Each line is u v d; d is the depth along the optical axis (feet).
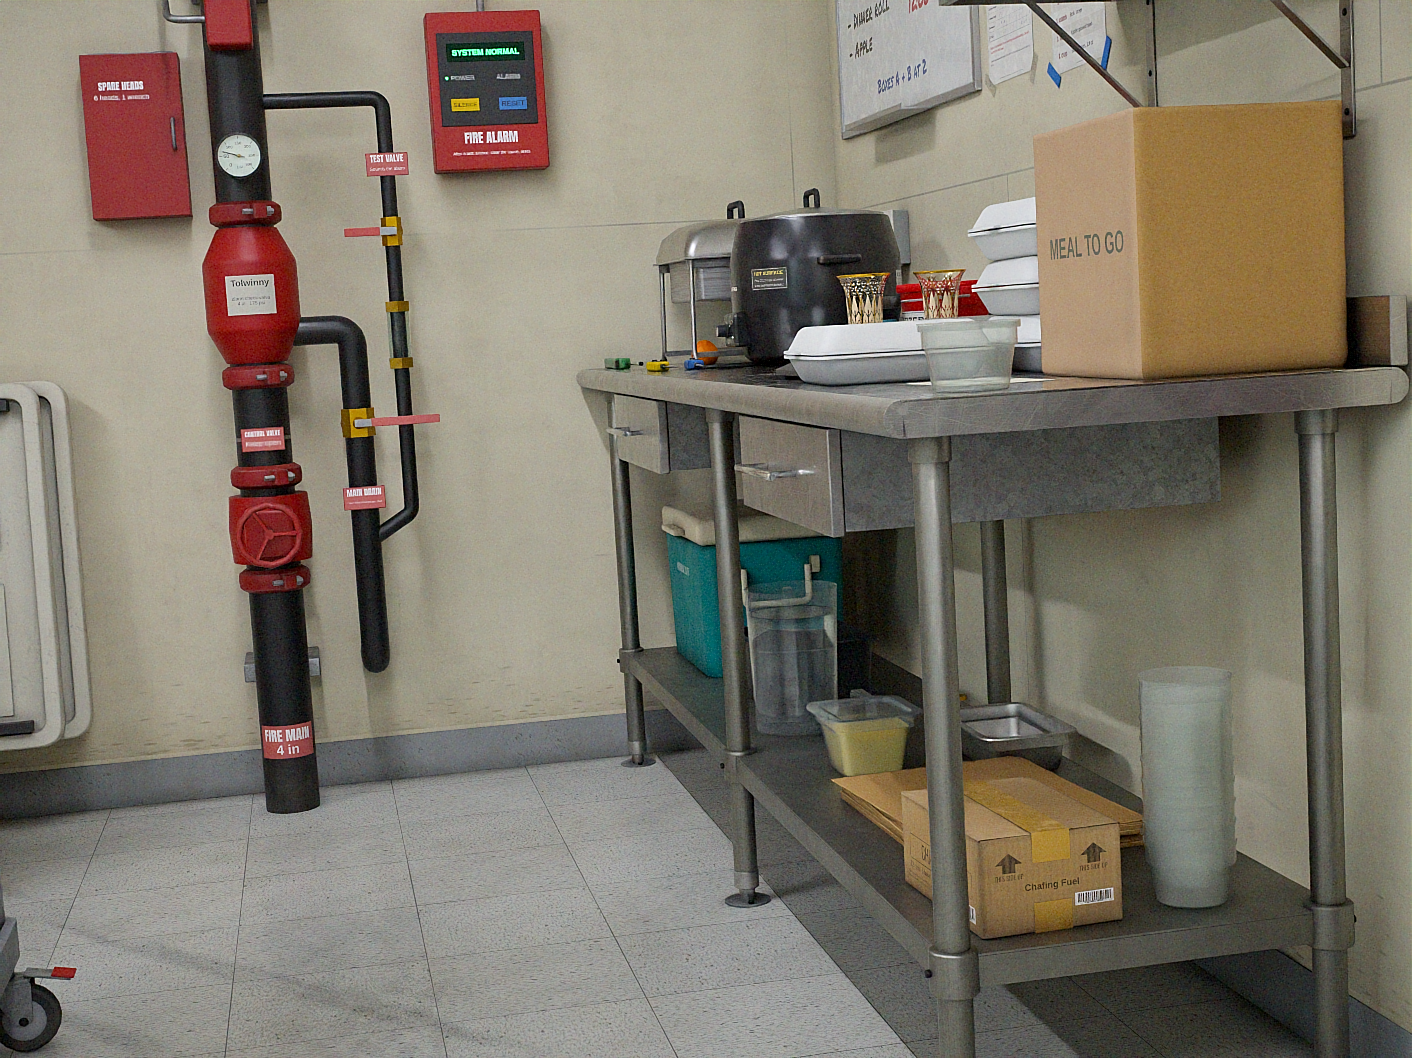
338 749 14.410
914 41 12.624
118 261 13.795
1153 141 7.193
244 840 12.982
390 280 13.607
